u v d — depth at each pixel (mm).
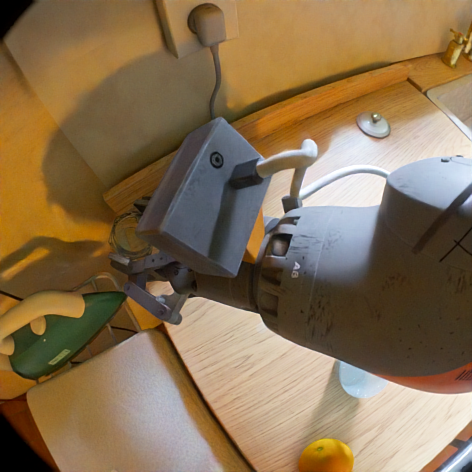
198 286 205
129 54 263
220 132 131
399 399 280
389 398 283
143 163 425
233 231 134
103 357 345
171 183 125
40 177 318
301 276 154
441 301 105
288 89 467
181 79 338
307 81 472
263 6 296
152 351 351
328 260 149
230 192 134
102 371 336
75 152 333
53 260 467
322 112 481
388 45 479
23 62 178
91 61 239
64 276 528
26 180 303
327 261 149
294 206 191
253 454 263
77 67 233
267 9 303
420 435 251
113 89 289
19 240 367
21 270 418
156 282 362
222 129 132
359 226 155
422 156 435
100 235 508
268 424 281
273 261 165
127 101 317
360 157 435
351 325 139
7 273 394
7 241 347
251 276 185
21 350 289
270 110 417
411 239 117
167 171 140
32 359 294
